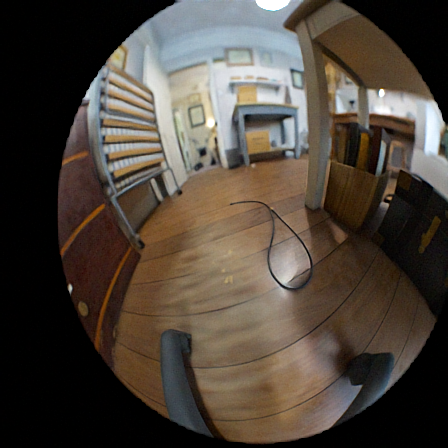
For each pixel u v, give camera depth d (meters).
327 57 0.130
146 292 0.176
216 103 1.242
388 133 0.592
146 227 0.515
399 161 0.584
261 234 0.358
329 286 0.183
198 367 0.071
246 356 0.103
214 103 1.238
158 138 0.568
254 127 1.692
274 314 0.165
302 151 2.133
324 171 0.345
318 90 0.189
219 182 1.006
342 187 0.295
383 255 0.174
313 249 0.275
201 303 0.187
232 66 0.955
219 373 0.071
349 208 0.285
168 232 0.434
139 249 0.335
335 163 0.295
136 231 0.492
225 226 0.420
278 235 0.343
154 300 0.165
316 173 0.344
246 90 1.019
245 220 0.435
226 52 0.731
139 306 0.131
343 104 1.042
